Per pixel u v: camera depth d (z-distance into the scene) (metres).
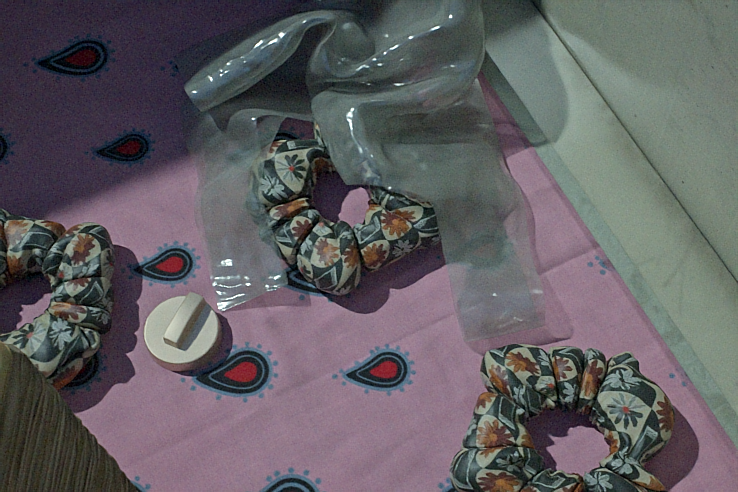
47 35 0.760
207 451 0.615
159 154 0.710
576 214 0.681
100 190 0.699
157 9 0.768
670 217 0.682
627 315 0.648
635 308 0.650
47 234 0.652
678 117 0.646
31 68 0.746
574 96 0.727
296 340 0.646
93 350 0.624
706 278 0.661
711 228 0.664
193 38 0.755
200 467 0.610
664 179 0.694
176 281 0.666
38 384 0.425
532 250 0.670
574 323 0.646
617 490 0.575
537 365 0.607
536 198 0.688
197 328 0.639
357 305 0.655
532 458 0.580
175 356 0.631
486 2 0.767
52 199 0.696
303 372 0.636
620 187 0.693
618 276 0.660
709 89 0.601
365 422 0.621
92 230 0.653
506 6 0.765
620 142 0.709
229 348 0.644
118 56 0.750
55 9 0.771
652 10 0.623
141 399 0.630
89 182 0.702
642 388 0.593
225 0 0.771
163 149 0.712
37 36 0.760
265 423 0.622
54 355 0.613
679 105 0.639
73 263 0.644
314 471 0.608
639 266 0.666
